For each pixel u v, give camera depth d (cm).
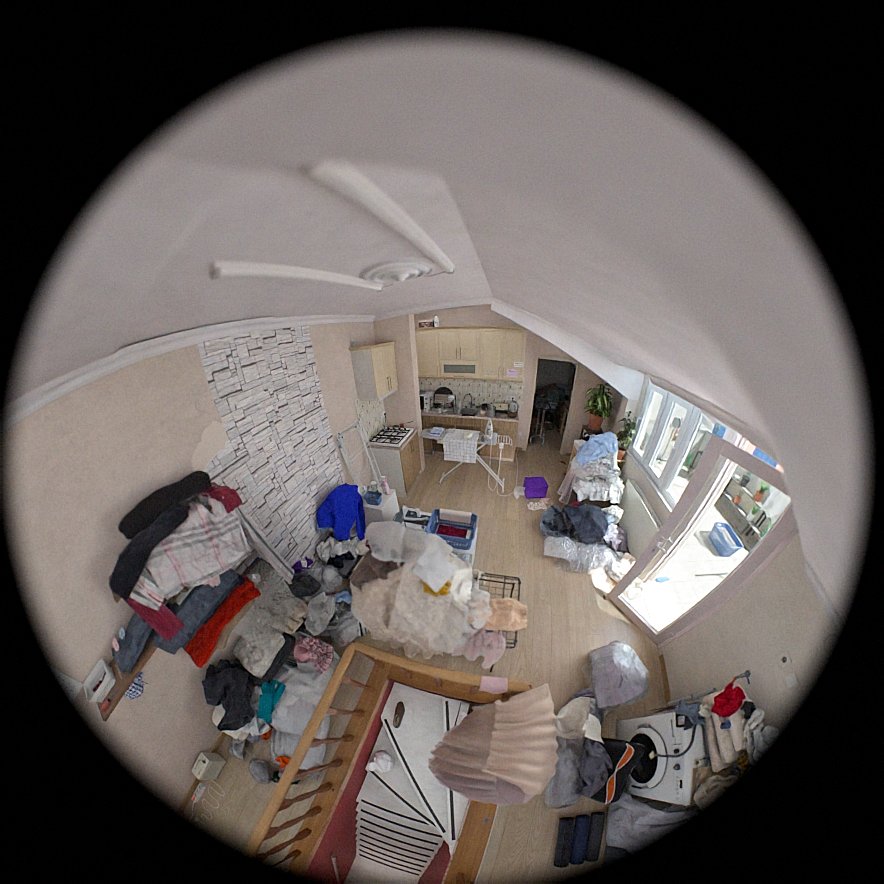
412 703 156.6
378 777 98.1
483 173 10.6
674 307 41.8
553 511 305.5
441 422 438.0
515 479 397.9
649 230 8.0
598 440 287.4
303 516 211.6
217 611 96.5
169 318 55.4
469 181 12.4
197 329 83.8
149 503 66.6
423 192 39.2
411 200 42.6
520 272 97.9
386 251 79.2
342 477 289.6
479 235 67.1
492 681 97.1
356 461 298.7
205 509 94.6
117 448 55.8
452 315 377.3
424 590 110.6
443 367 405.7
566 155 5.6
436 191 39.1
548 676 143.3
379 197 36.4
